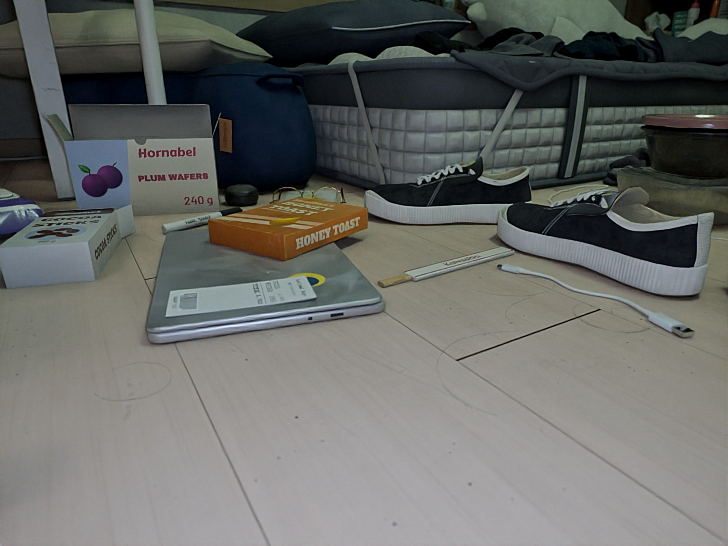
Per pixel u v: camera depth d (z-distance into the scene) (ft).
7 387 1.108
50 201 2.977
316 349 1.278
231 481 0.844
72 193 2.985
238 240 1.893
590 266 1.828
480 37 7.377
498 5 6.555
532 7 6.425
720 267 1.894
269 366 1.197
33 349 1.272
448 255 2.020
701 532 0.749
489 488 0.831
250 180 3.146
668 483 0.843
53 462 0.885
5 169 4.183
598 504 0.800
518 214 2.100
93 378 1.144
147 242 2.177
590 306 1.542
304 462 0.887
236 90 2.972
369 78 3.093
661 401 1.068
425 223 2.463
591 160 3.635
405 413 1.024
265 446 0.927
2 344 1.296
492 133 3.014
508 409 1.039
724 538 0.739
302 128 3.144
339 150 3.591
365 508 0.790
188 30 3.046
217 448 0.921
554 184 3.474
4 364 1.201
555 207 1.965
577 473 0.865
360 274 1.653
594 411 1.033
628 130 3.749
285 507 0.791
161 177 2.600
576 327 1.404
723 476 0.859
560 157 3.433
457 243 2.181
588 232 1.816
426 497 0.812
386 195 2.503
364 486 0.834
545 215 1.970
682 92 3.991
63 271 1.693
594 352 1.269
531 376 1.160
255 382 1.131
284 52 4.420
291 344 1.302
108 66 3.234
